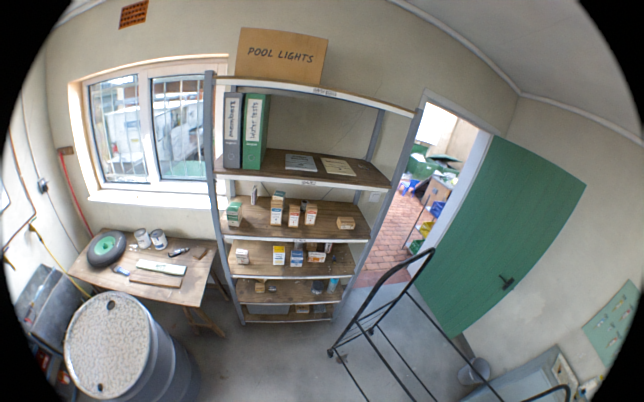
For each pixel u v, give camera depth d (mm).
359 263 1218
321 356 1394
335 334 1604
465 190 1668
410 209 4179
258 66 571
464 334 1557
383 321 1790
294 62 594
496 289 1221
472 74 961
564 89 511
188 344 1159
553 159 856
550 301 771
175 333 1189
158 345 612
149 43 543
